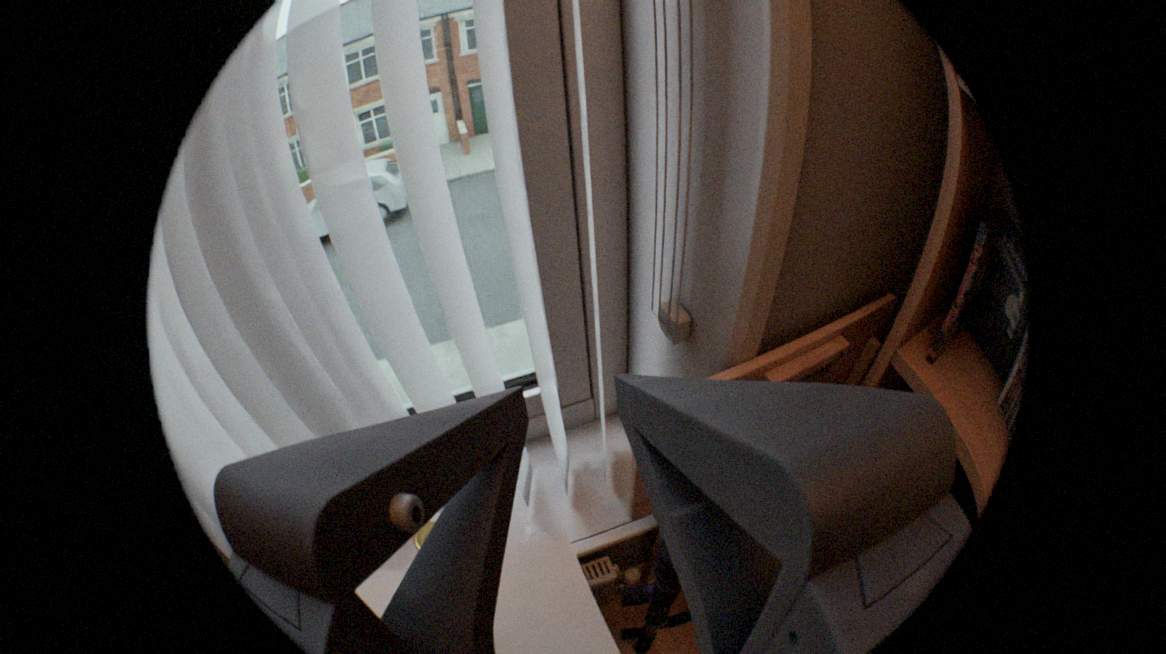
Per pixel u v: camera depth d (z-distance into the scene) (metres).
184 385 0.311
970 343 0.348
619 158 0.532
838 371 0.569
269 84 0.230
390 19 0.227
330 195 0.293
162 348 0.252
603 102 0.473
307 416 0.415
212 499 0.418
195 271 0.268
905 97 0.305
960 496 0.379
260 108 0.230
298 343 0.411
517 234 0.407
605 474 0.735
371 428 0.054
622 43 0.432
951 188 0.232
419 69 0.300
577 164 0.517
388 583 0.315
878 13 0.219
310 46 0.209
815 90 0.272
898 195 0.407
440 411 0.068
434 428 0.055
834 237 0.402
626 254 0.639
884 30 0.237
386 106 0.256
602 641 0.278
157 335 0.236
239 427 0.390
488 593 0.055
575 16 0.273
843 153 0.328
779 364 0.459
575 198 0.557
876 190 0.382
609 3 0.386
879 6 0.211
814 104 0.281
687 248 0.460
